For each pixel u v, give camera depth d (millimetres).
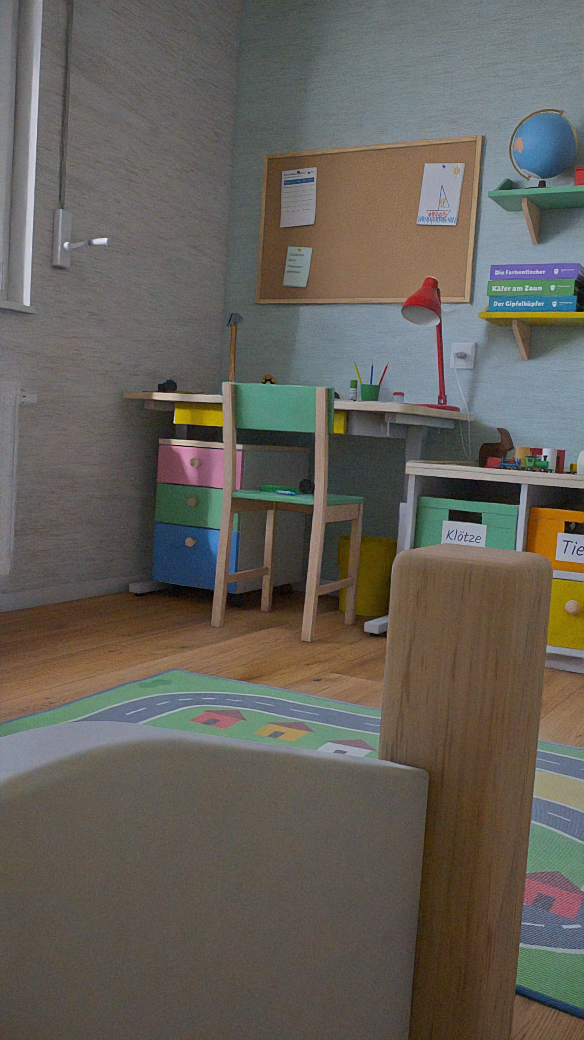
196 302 3694
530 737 330
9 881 151
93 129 3116
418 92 3429
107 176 3196
